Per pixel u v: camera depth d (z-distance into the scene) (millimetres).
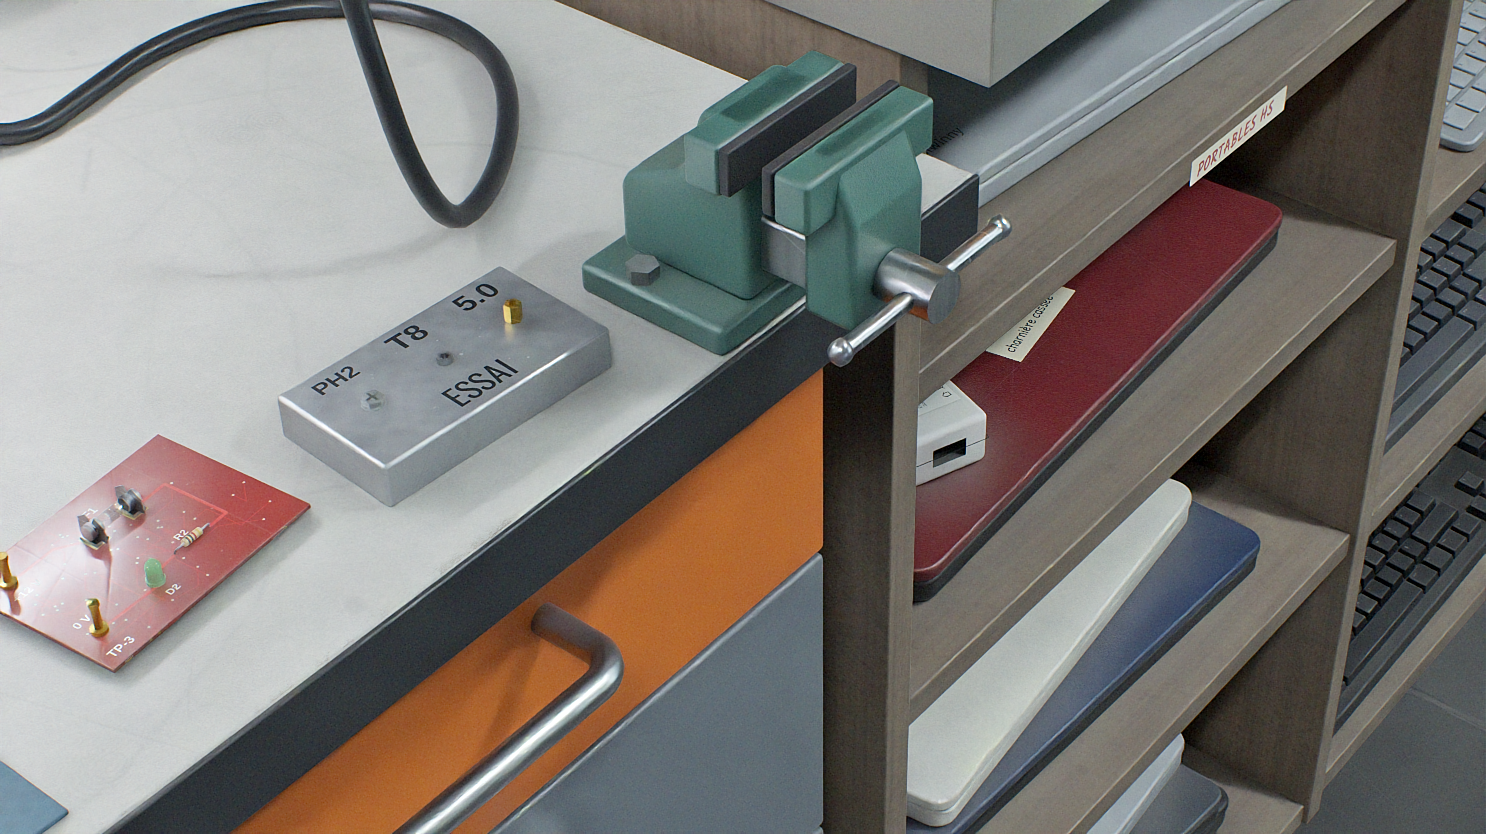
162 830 654
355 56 931
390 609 700
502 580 732
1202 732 1745
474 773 746
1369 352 1479
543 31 942
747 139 742
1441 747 1876
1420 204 1409
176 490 734
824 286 759
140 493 733
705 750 926
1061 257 1094
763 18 948
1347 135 1410
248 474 746
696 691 903
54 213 855
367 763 761
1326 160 1428
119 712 671
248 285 820
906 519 1062
